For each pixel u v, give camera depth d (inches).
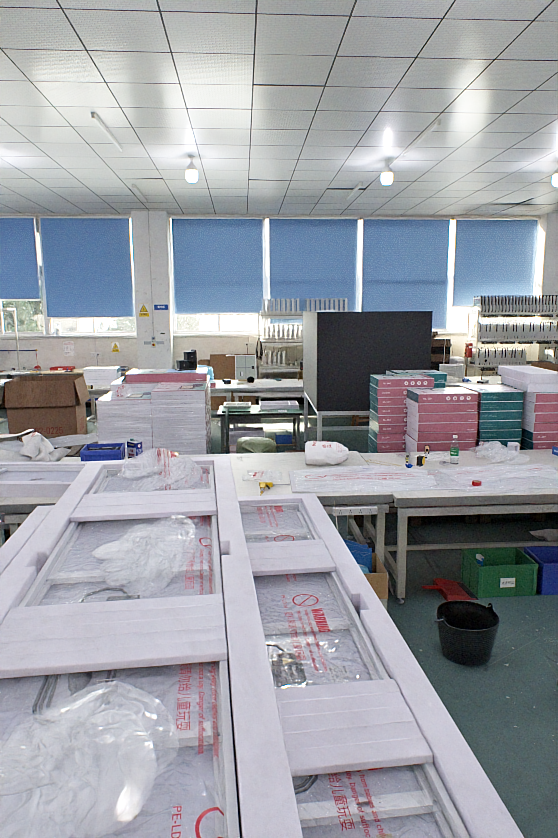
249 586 49.86
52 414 284.15
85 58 173.01
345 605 63.81
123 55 171.16
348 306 464.32
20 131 241.89
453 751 40.75
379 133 247.67
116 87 195.36
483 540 191.06
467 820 35.62
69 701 38.17
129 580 52.09
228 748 32.42
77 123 232.18
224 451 315.79
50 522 65.49
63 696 38.67
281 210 433.44
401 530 146.65
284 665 52.38
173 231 446.08
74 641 41.92
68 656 40.04
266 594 67.65
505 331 449.02
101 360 460.97
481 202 406.55
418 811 37.52
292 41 163.00
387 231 456.49
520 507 146.43
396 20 151.56
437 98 207.35
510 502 145.40
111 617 45.20
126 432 230.14
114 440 229.99
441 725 43.32
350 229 454.40
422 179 334.63
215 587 51.50
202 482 87.24
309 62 177.03
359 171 314.37
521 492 147.07
